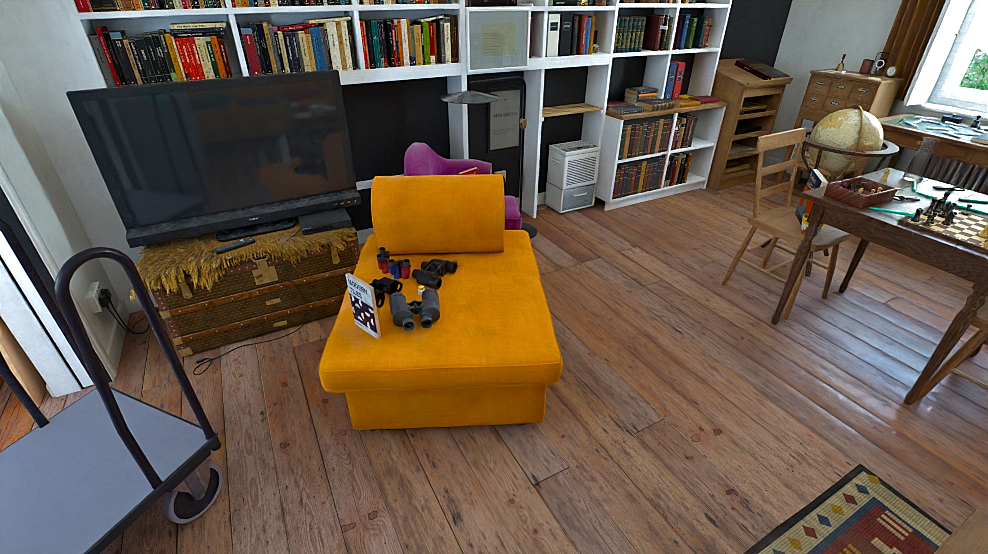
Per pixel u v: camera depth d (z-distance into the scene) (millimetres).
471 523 1543
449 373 1579
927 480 1671
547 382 1632
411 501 1609
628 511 1581
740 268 2974
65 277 1006
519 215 2671
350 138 2876
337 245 2266
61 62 1924
